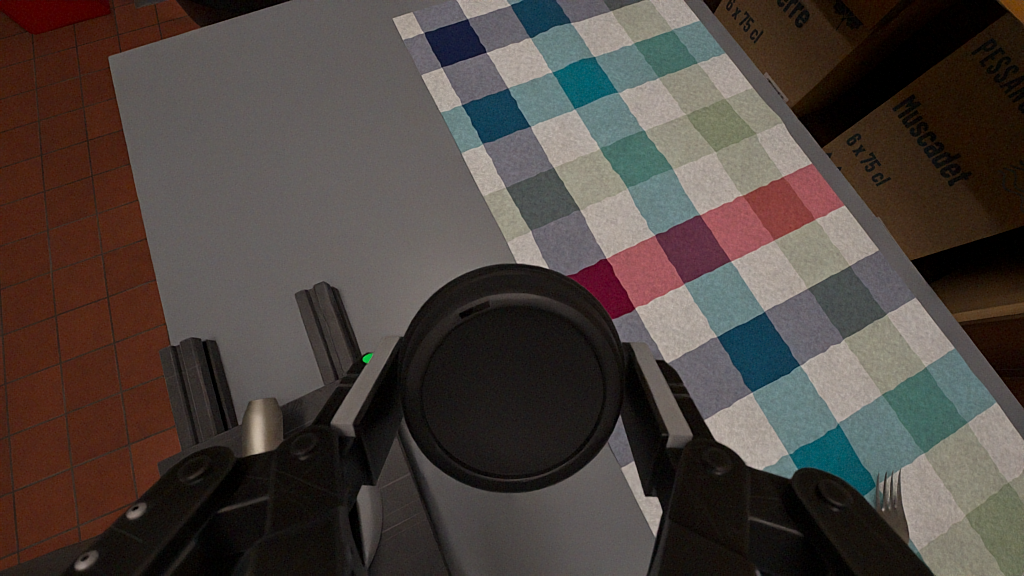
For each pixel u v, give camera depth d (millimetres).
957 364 360
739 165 415
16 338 1013
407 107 422
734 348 355
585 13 470
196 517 61
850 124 738
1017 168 434
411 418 90
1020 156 429
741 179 410
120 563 53
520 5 468
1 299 1041
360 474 84
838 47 559
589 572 302
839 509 61
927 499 325
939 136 493
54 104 1228
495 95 428
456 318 85
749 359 352
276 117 412
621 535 311
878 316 371
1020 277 470
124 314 1043
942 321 376
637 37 462
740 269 379
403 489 282
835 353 359
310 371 338
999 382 360
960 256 664
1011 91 419
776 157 420
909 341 365
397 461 287
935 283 636
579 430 95
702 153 413
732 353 354
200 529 62
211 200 381
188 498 63
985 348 420
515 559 303
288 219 379
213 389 311
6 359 996
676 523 59
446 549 303
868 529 58
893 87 770
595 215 389
